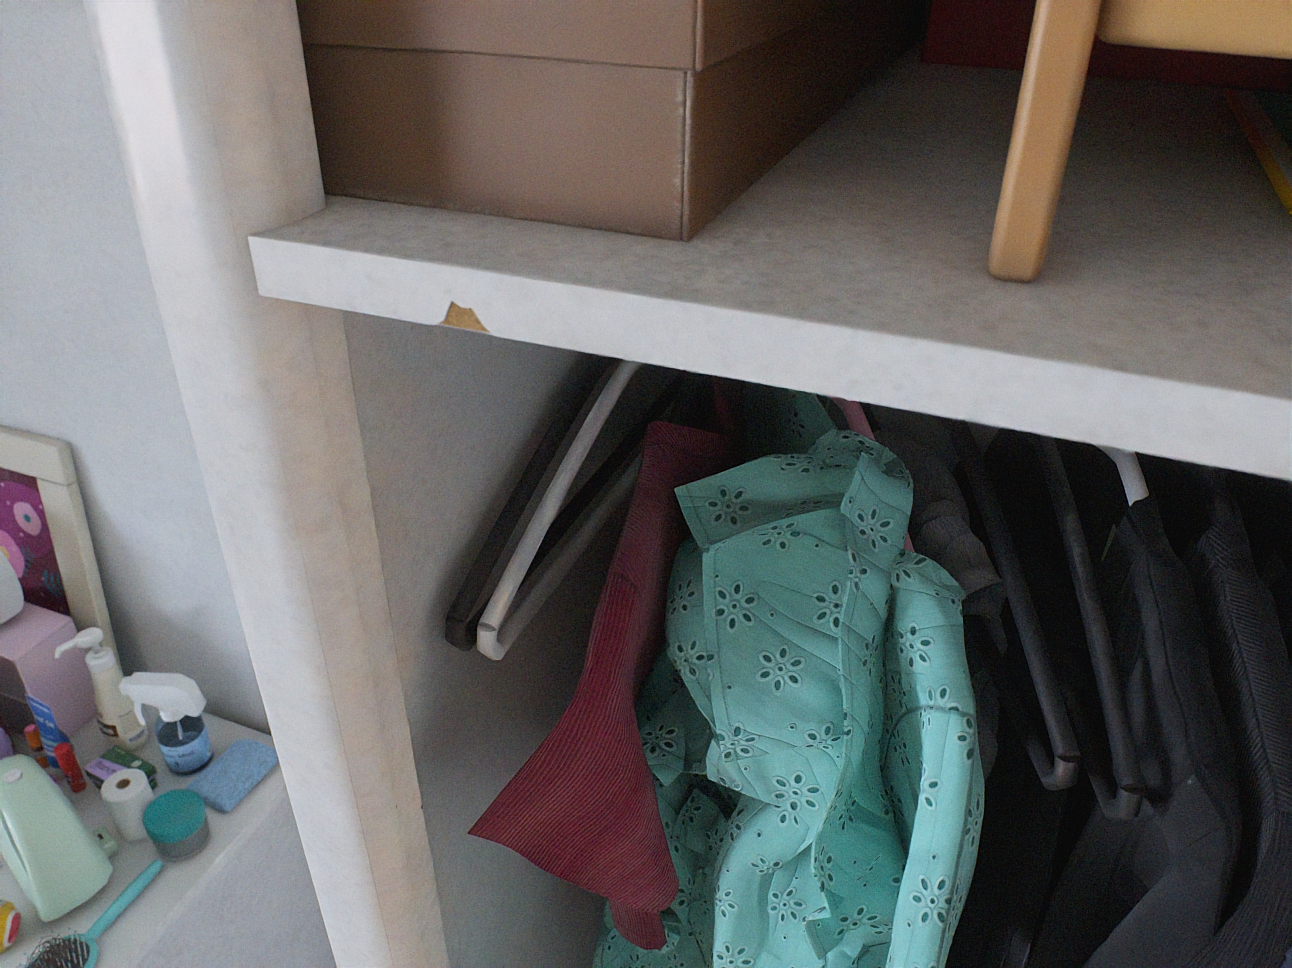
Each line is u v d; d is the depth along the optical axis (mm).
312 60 253
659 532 428
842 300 211
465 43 233
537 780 402
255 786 1180
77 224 957
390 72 247
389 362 356
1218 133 363
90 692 1254
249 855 1163
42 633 1178
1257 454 181
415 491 391
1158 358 188
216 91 225
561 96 234
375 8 237
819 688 390
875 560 392
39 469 1148
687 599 432
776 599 411
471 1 228
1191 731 338
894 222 259
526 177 248
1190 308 211
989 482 424
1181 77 453
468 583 420
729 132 254
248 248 245
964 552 437
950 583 404
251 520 290
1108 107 400
